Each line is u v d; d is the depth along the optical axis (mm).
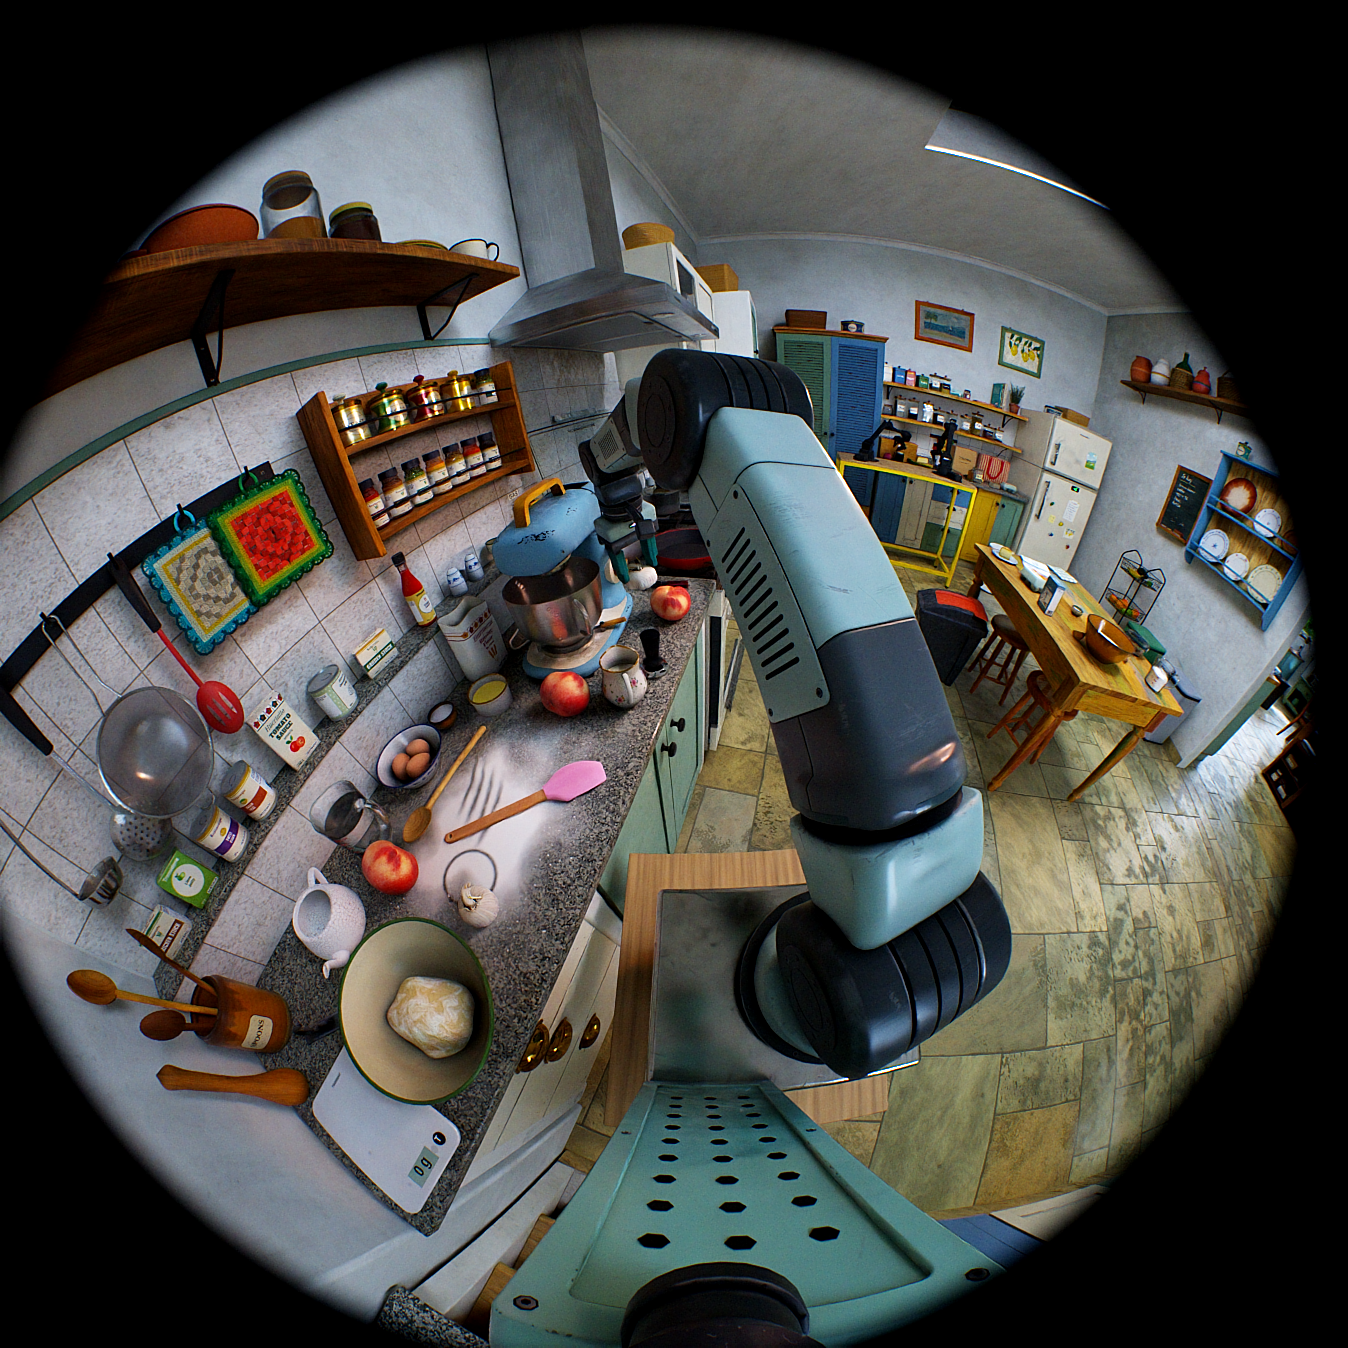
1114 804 940
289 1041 272
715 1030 243
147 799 222
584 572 789
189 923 252
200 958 243
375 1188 141
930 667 143
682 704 1001
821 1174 59
